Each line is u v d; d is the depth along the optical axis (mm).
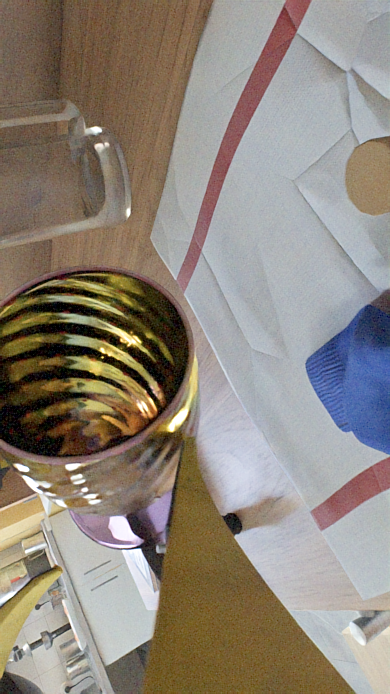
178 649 66
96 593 2808
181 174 337
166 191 362
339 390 248
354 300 235
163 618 74
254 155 266
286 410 314
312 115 223
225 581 82
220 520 106
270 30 229
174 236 373
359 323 213
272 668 62
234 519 427
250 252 295
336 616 2074
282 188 255
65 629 3048
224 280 331
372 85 192
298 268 263
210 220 323
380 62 186
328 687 58
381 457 252
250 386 343
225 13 251
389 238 207
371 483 264
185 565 88
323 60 208
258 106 252
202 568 87
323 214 236
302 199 245
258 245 287
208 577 84
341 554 307
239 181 284
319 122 220
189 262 366
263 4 228
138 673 3206
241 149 274
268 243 279
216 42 264
